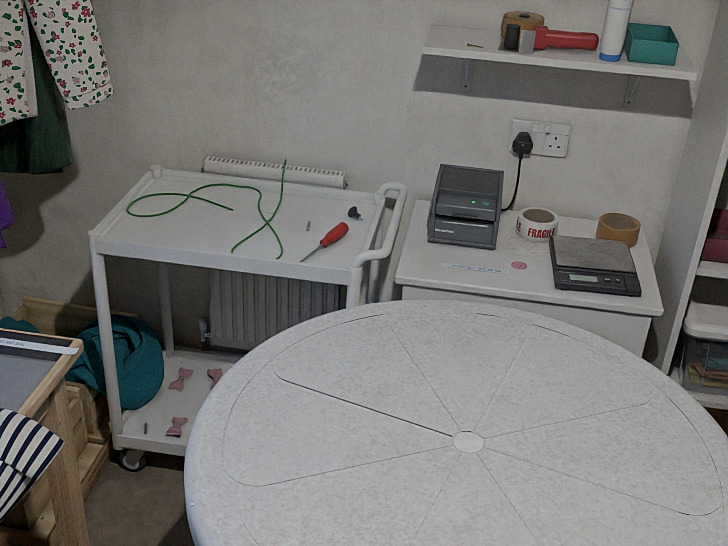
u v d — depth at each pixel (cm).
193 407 247.6
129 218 217.5
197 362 265.7
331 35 221.7
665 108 217.3
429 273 203.7
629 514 138.2
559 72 217.1
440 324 181.8
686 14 205.8
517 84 220.3
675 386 167.6
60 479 175.2
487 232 212.3
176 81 234.6
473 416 156.9
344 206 229.3
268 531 131.4
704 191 193.9
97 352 239.5
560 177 230.5
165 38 229.2
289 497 137.6
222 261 200.7
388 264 251.6
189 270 263.7
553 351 175.5
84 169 252.4
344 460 145.4
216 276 254.5
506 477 143.9
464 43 203.0
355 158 237.2
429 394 161.7
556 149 225.9
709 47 206.0
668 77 193.9
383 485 140.9
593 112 220.7
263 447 147.1
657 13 206.7
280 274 199.9
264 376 164.0
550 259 212.5
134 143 245.7
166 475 241.9
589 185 230.3
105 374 223.3
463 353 173.4
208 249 206.1
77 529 182.4
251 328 261.6
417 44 219.4
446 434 152.4
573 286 199.1
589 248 211.5
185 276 265.0
